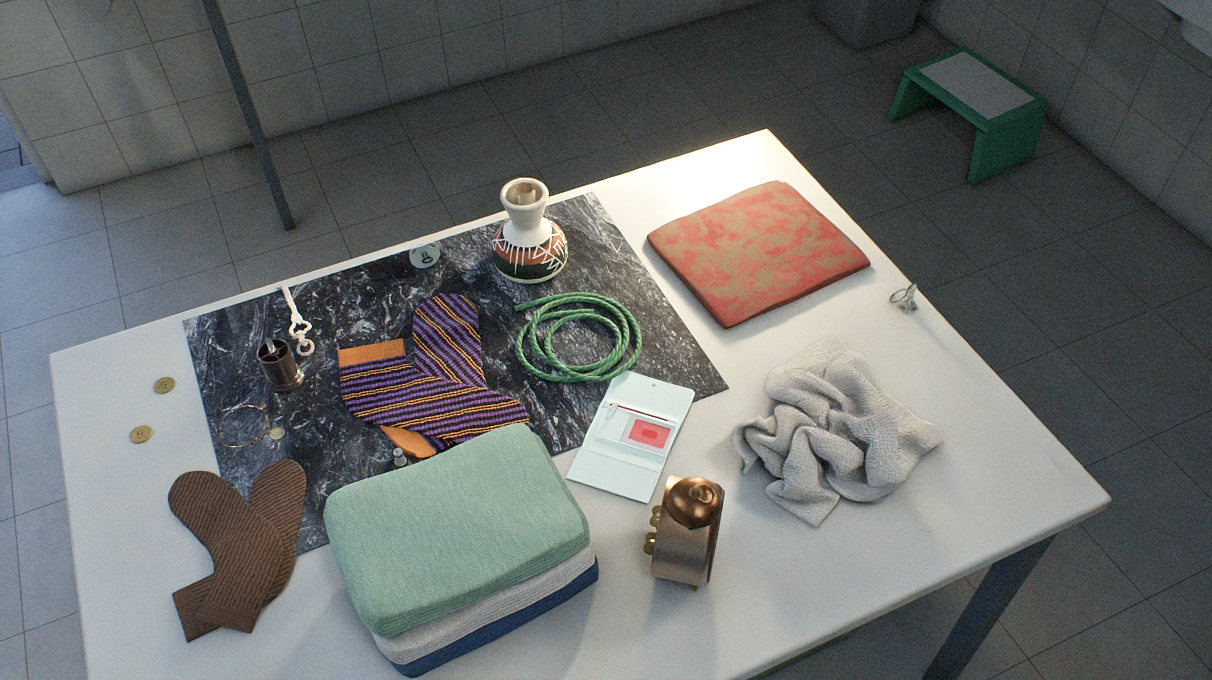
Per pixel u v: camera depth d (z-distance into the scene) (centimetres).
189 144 294.1
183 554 115.3
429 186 287.7
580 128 303.7
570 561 104.0
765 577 111.7
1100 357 240.6
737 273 141.0
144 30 264.9
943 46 327.7
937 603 200.3
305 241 273.7
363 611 95.8
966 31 321.1
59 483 223.9
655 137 300.0
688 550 103.2
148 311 257.9
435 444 123.9
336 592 111.7
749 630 107.7
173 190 289.1
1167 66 257.2
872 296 139.3
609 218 150.8
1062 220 272.3
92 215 282.8
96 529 117.7
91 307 259.3
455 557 98.6
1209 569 203.7
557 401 128.4
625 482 119.9
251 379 131.9
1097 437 225.5
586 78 320.6
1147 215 272.8
